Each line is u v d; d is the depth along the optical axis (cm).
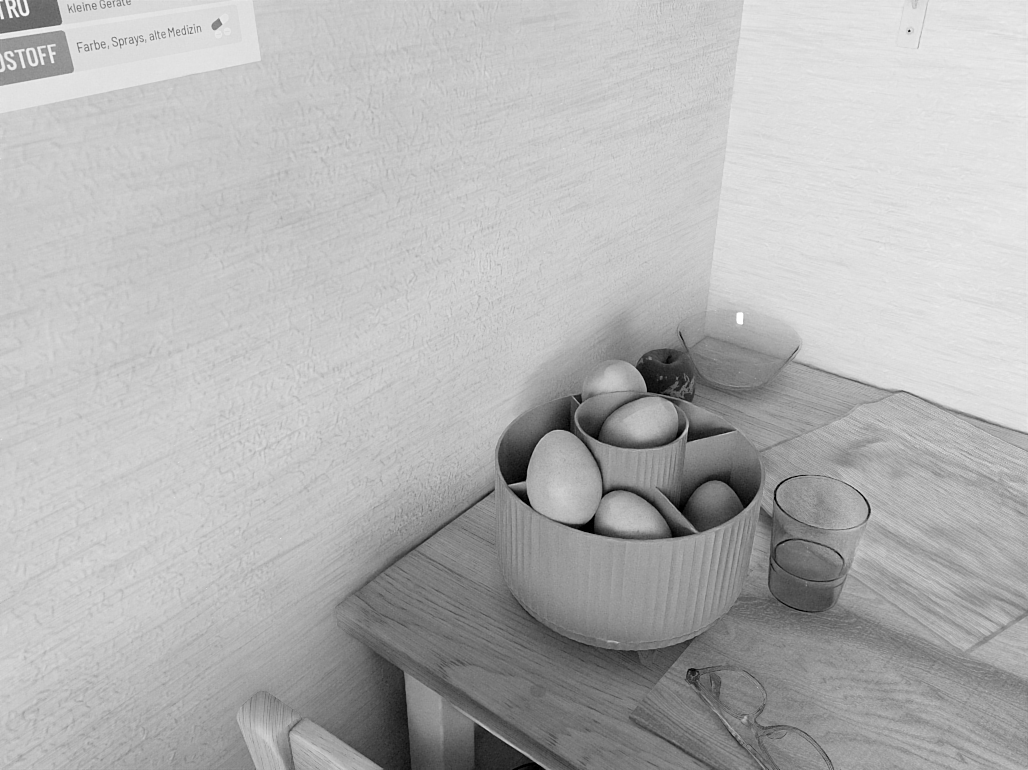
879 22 100.8
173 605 68.6
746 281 123.8
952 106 99.5
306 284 68.9
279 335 68.4
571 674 74.6
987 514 92.4
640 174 103.0
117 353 58.2
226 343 64.7
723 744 68.3
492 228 84.7
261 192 63.0
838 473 98.5
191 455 65.4
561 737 69.2
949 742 68.5
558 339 100.3
